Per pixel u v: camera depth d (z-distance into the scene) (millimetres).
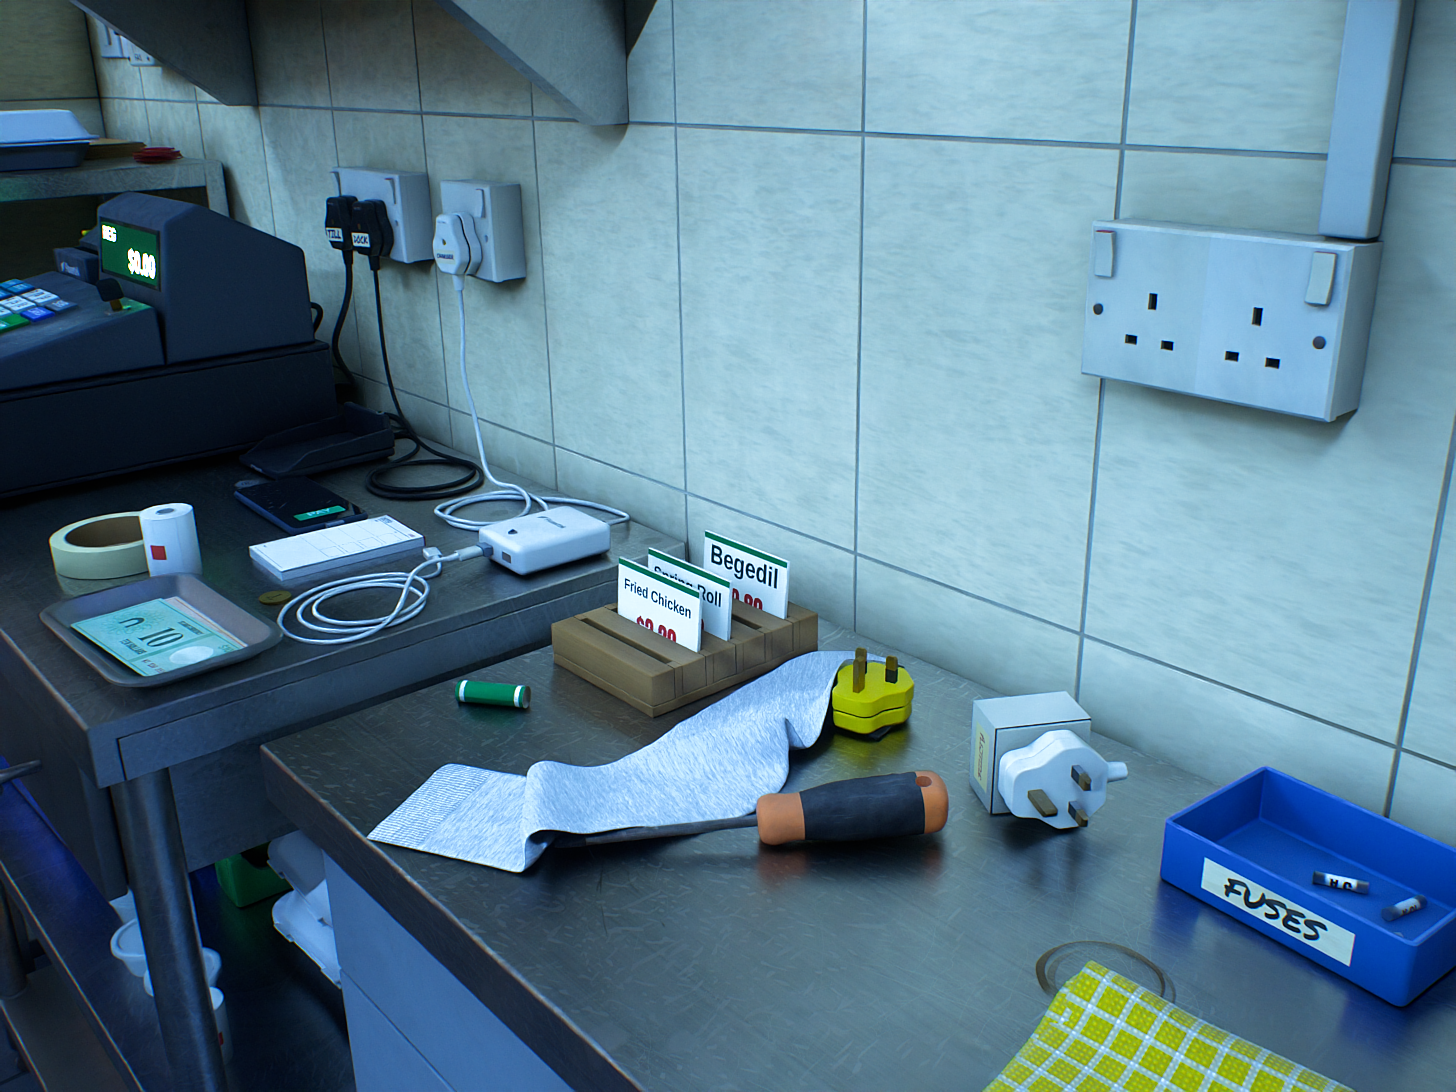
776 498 1049
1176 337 711
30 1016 1689
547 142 1168
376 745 836
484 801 767
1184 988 609
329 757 823
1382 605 698
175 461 1357
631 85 1061
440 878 701
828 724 850
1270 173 687
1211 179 712
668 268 1082
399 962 827
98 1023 1162
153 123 1885
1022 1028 586
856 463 972
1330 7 645
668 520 1167
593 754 821
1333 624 721
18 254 2014
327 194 1520
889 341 918
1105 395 796
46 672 921
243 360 1377
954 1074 561
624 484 1206
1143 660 821
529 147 1191
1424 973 596
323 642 953
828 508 1006
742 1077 562
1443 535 665
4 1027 1847
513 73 1182
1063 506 839
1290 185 681
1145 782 778
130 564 1086
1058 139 778
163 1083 1090
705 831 721
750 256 1004
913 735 836
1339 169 644
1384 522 686
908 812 712
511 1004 637
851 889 685
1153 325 720
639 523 1203
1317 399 661
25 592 1059
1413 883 669
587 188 1140
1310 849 706
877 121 878
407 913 713
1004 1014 595
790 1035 585
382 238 1343
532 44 1000
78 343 1277
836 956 635
